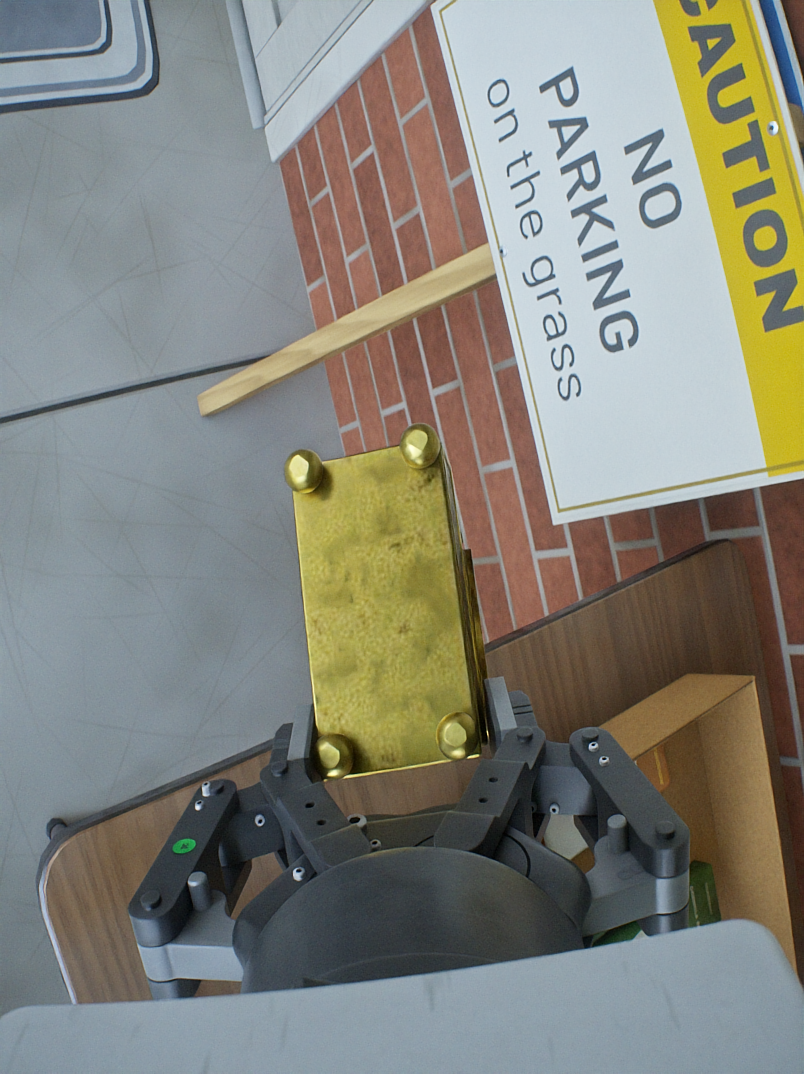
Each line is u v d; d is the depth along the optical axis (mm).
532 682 630
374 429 1310
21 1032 95
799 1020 83
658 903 204
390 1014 94
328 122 1228
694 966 93
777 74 600
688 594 721
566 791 250
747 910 703
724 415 696
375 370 1272
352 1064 88
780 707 810
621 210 723
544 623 642
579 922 189
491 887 163
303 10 1197
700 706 631
